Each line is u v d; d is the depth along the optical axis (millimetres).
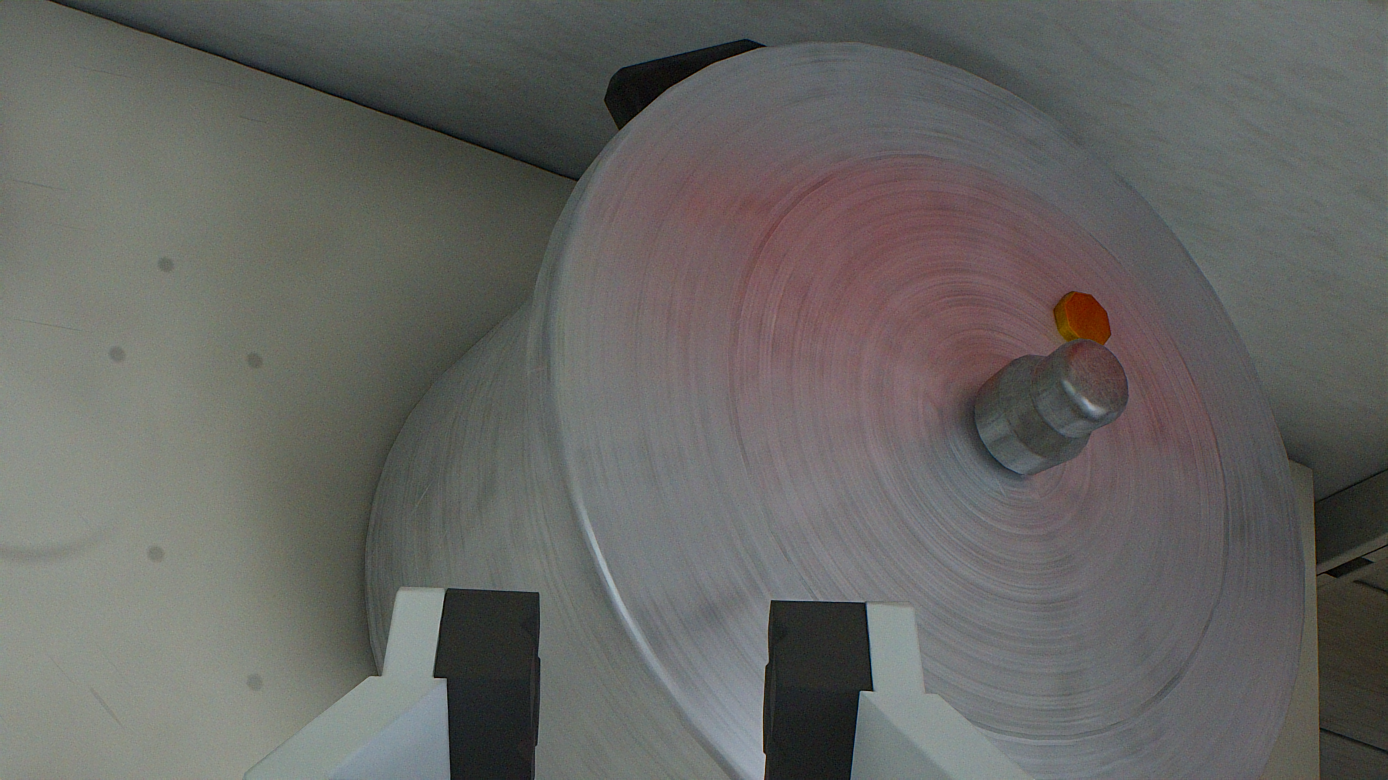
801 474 564
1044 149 641
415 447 686
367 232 739
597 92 734
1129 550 603
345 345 725
